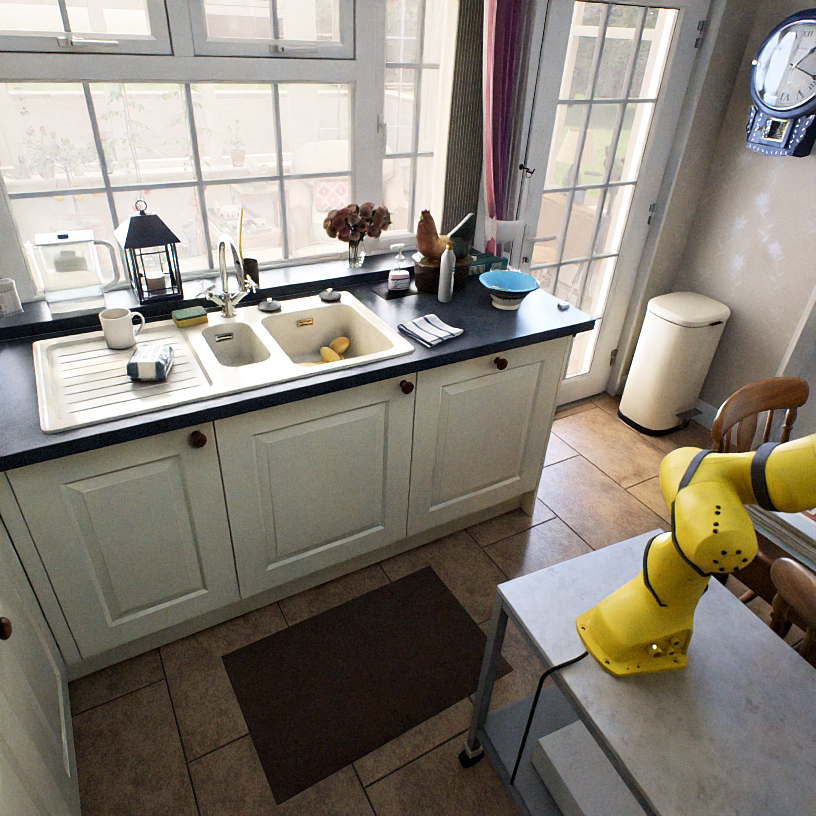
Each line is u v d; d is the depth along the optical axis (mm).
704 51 2491
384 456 1925
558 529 2479
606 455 2926
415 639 1999
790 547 1380
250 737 1710
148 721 1734
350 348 2105
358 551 2089
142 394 1526
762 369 2849
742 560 919
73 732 1698
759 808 938
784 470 941
